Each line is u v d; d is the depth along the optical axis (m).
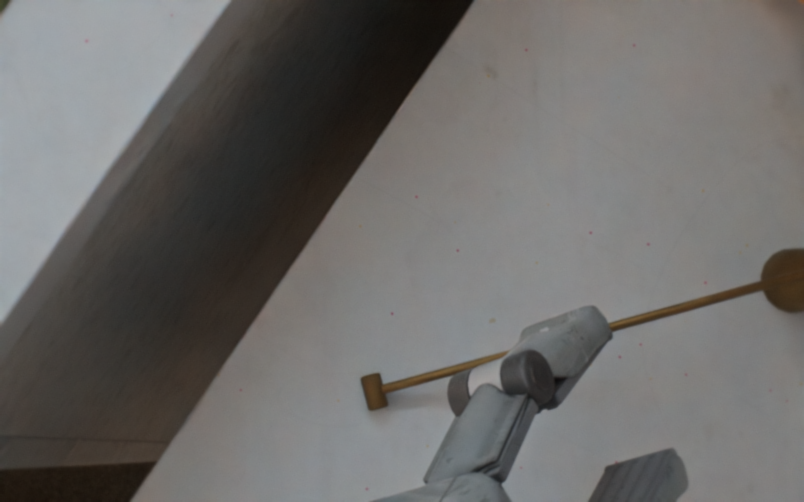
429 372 0.472
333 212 0.487
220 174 0.569
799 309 0.482
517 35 0.498
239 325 0.881
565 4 0.500
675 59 0.498
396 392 0.479
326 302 0.483
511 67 0.496
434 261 0.486
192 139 0.493
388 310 0.483
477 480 0.318
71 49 0.391
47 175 0.385
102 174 0.386
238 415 0.476
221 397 0.477
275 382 0.478
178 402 0.841
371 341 0.481
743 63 0.499
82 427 0.620
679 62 0.498
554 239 0.488
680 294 0.486
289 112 0.620
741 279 0.488
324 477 0.474
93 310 0.510
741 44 0.500
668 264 0.488
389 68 0.805
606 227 0.489
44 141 0.387
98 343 0.550
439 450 0.368
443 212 0.488
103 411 0.643
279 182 0.704
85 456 0.680
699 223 0.490
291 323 0.481
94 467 1.219
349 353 0.480
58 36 0.391
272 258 0.838
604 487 0.418
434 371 0.472
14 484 1.215
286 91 0.588
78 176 0.386
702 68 0.498
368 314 0.483
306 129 0.683
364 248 0.486
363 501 0.473
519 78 0.496
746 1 0.502
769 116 0.496
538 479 0.476
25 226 0.383
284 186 0.724
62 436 0.592
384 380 0.479
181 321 0.688
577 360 0.390
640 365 0.482
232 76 0.491
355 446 0.476
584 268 0.487
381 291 0.484
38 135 0.387
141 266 0.539
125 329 0.580
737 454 0.479
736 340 0.484
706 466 0.478
